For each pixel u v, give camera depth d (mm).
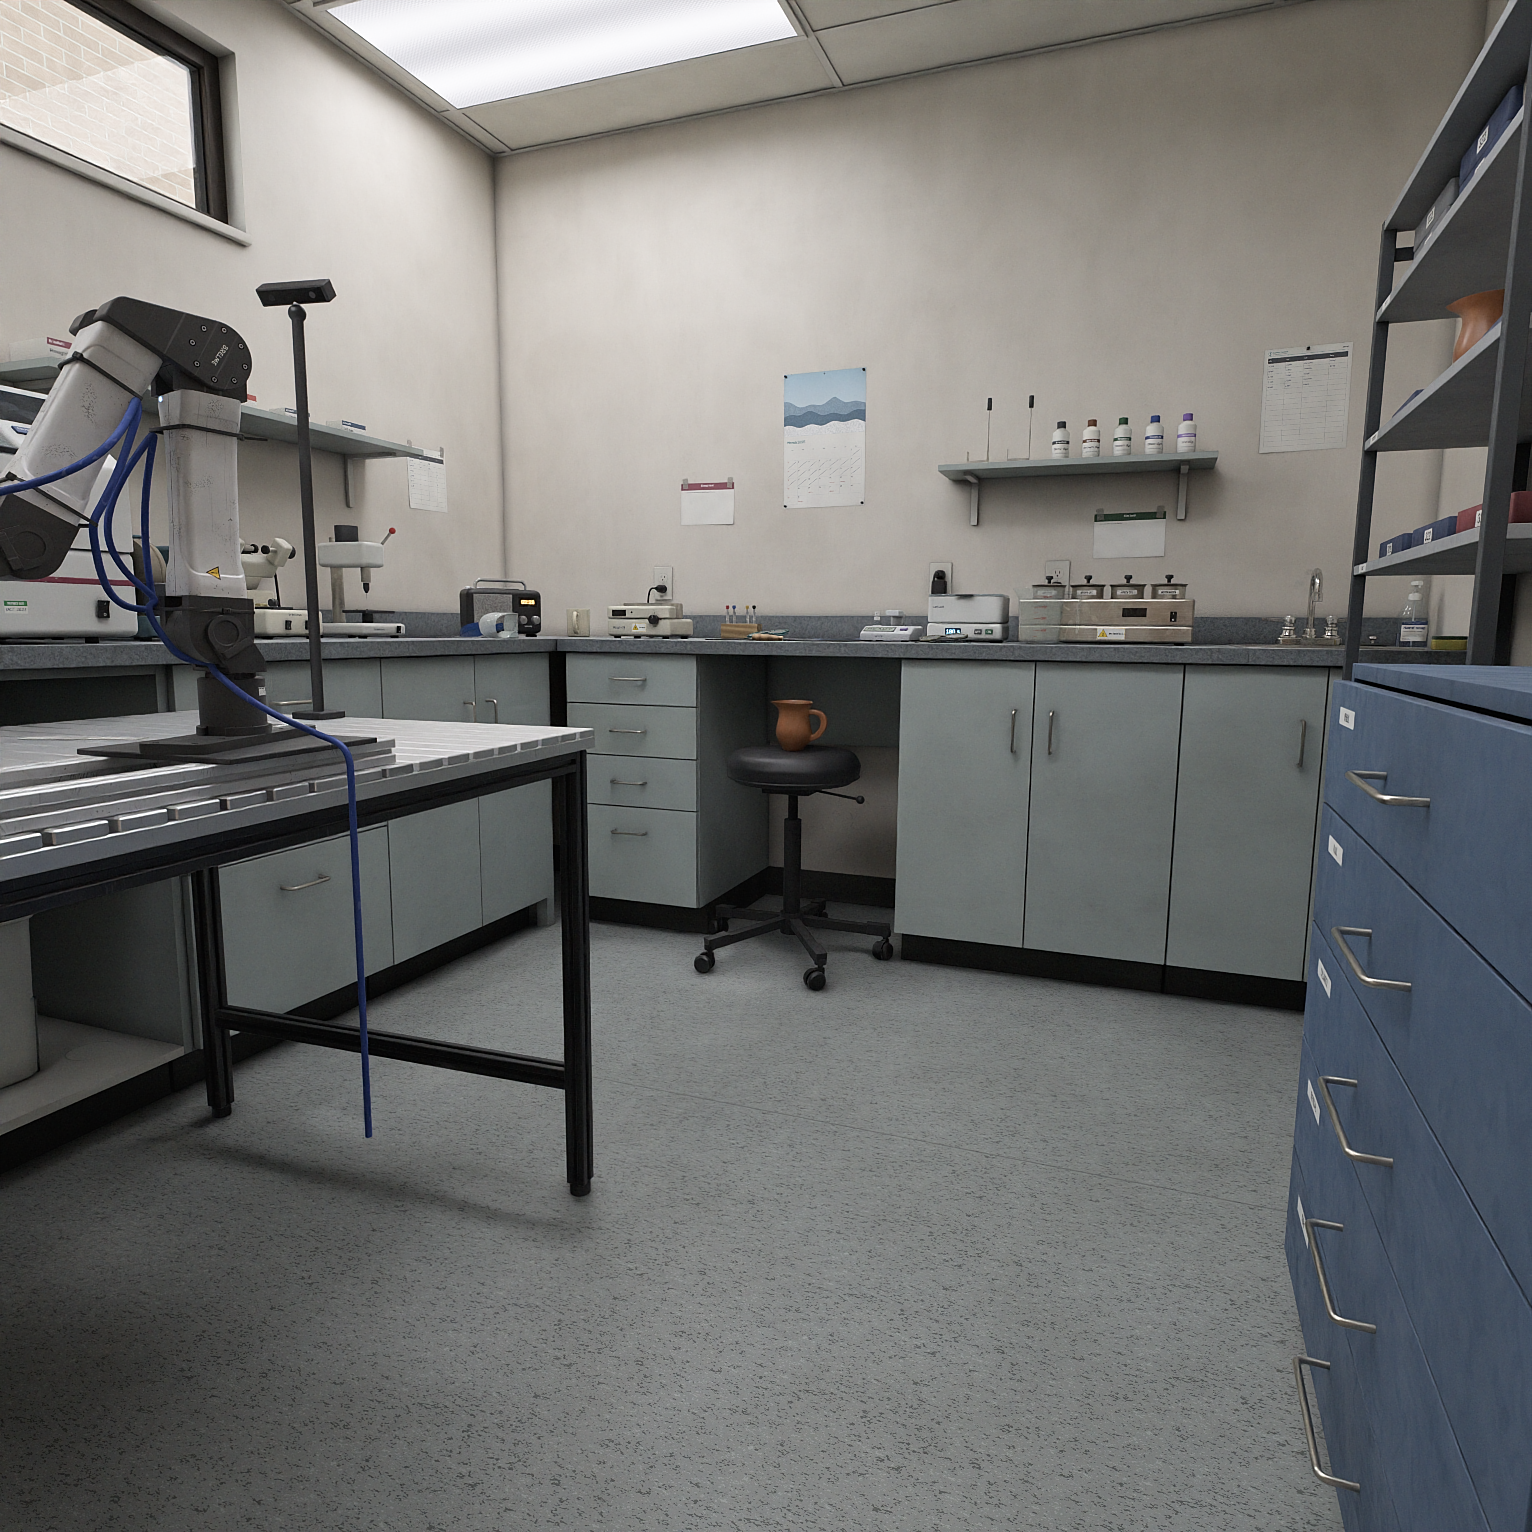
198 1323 1341
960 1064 2158
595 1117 1912
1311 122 2669
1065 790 2535
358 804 1094
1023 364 3006
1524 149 1233
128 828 826
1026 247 2962
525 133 3391
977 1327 1346
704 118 3264
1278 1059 2197
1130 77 2809
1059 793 2541
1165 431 2890
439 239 3320
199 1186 1666
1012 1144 1825
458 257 3413
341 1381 1240
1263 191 2728
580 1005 1596
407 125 3153
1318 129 2665
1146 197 2832
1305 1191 1230
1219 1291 1423
